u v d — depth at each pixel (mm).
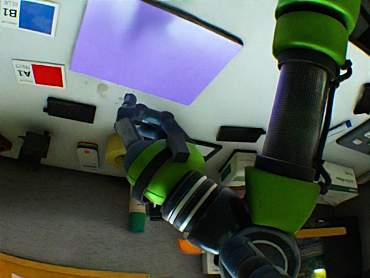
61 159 733
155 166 244
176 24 347
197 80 447
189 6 333
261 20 351
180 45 380
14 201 684
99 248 726
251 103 521
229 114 553
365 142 647
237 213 223
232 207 224
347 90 480
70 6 321
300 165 212
